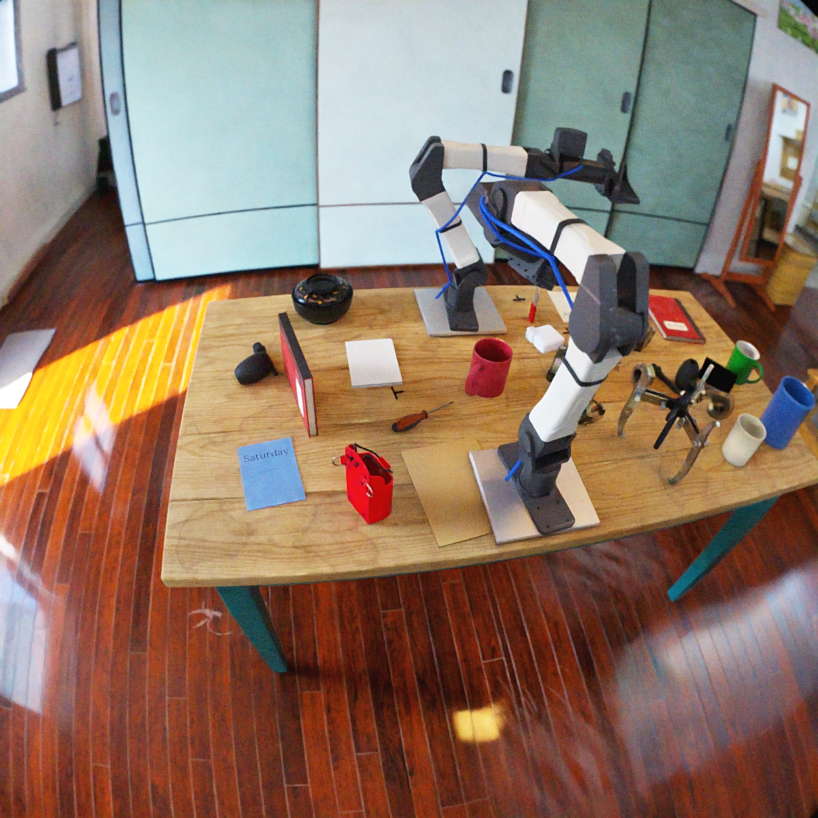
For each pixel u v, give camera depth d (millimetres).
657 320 1326
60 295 2686
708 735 1156
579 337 624
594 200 2768
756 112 2339
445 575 1602
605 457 985
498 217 731
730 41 1956
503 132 2386
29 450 1825
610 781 1095
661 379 1170
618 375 1168
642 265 576
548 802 1067
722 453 1004
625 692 1303
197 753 1120
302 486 902
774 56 1994
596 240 599
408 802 1079
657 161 2618
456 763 1167
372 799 1081
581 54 2087
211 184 2378
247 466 925
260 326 1227
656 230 2992
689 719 1209
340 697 1299
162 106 1999
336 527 850
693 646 1395
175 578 755
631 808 1020
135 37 1681
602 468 964
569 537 852
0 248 2549
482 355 1102
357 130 2289
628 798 1046
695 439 844
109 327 2445
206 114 2094
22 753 961
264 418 1014
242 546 810
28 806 831
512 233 762
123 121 2017
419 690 1327
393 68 2069
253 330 1214
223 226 2568
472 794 1097
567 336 1263
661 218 2926
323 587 1550
